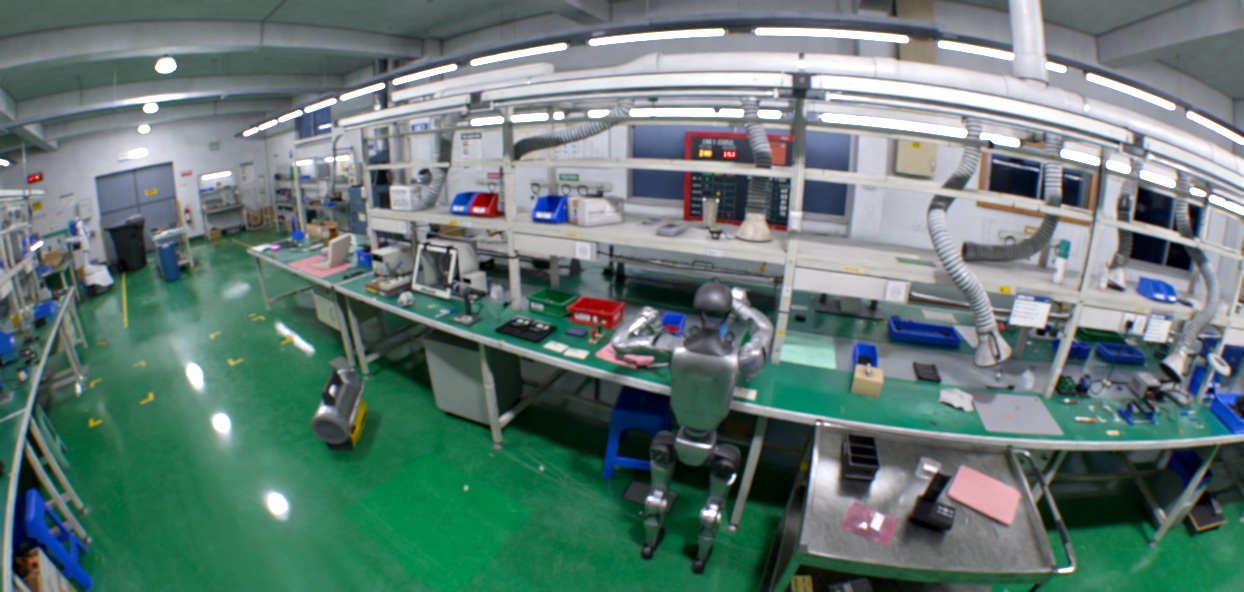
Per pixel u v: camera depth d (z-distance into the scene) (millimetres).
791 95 1309
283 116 6473
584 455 2219
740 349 1187
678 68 1733
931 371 1442
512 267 2234
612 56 4466
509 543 1590
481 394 2321
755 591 1284
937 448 1011
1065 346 1000
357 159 7220
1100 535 739
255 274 5325
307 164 8358
